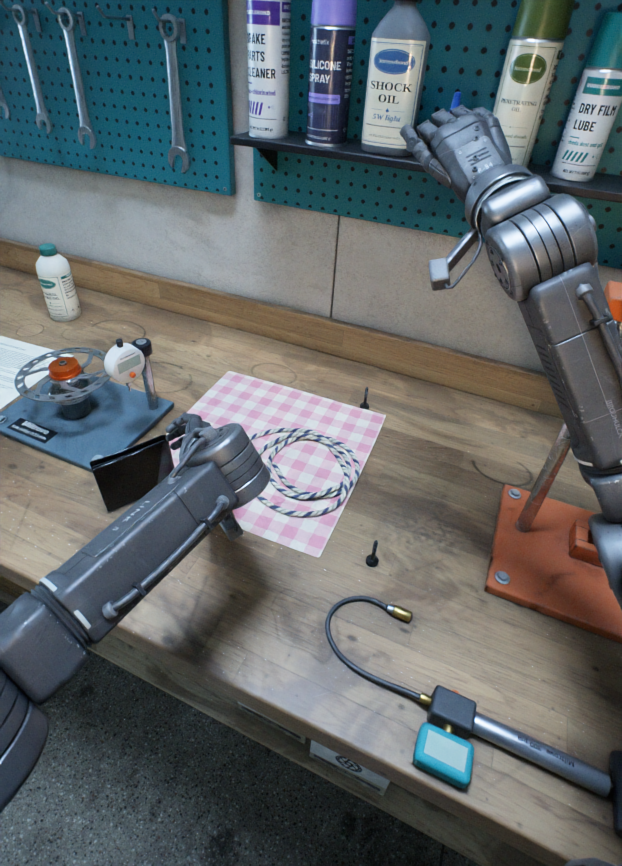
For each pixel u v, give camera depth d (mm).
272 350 1092
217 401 940
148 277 1178
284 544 696
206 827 1144
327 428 894
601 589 644
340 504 757
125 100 941
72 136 1036
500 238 391
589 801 480
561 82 667
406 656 581
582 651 595
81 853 1101
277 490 773
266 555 682
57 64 957
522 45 591
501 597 644
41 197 1200
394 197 842
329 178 868
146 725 1300
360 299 1004
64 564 414
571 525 726
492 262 429
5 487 753
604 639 608
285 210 961
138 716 1315
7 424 847
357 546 700
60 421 859
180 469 465
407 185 822
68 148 1057
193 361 1045
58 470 785
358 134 808
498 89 641
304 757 1084
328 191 882
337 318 1052
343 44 673
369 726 521
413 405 961
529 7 573
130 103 940
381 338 1012
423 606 632
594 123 613
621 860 448
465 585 659
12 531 691
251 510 740
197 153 943
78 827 1134
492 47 676
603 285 807
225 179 950
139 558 405
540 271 388
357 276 979
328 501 761
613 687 564
